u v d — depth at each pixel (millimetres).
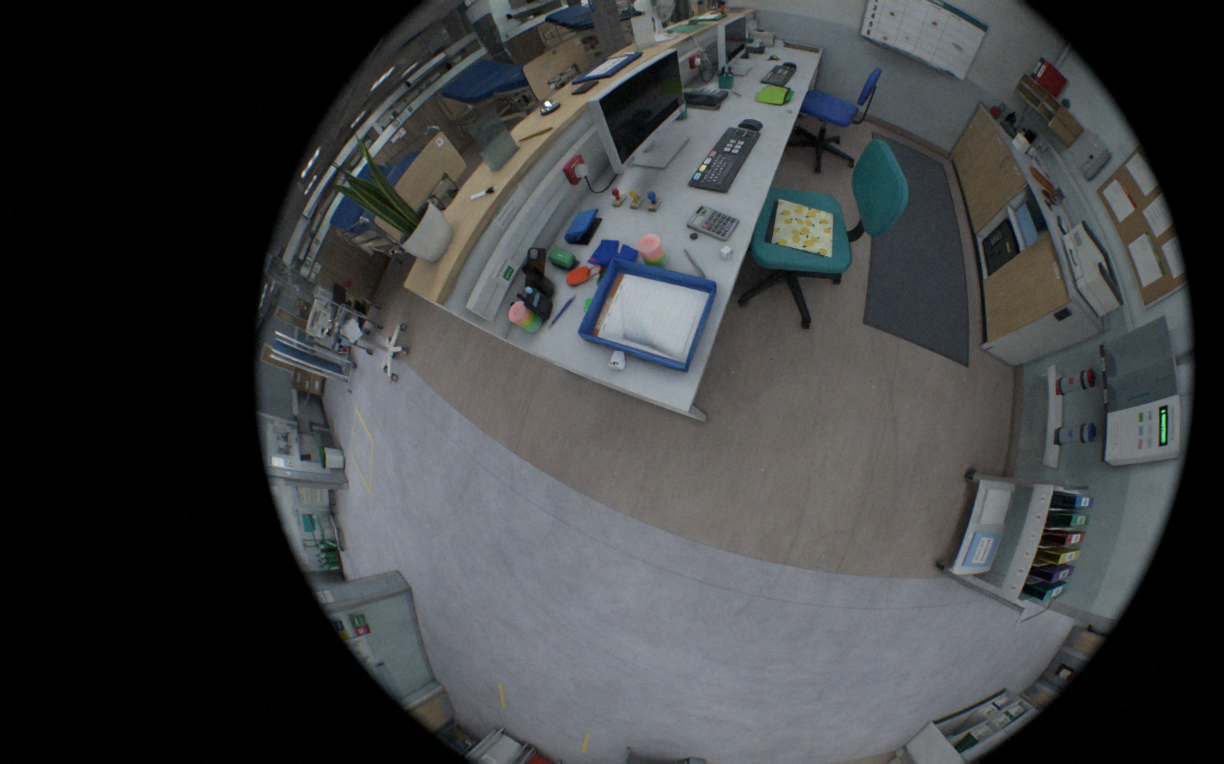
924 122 1789
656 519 1346
